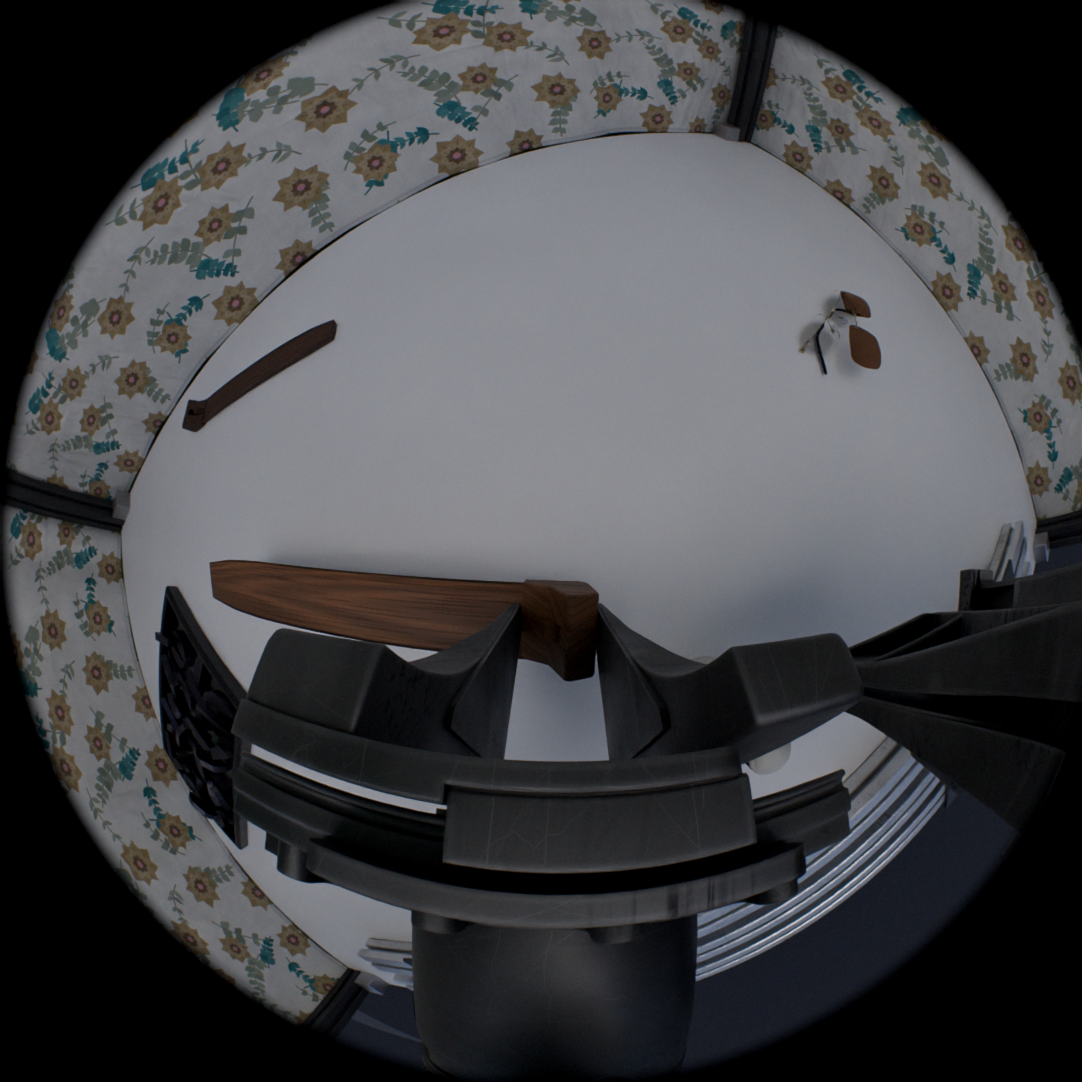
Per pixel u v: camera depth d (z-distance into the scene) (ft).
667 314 0.738
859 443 0.661
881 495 0.640
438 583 0.502
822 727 0.584
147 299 0.387
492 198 0.863
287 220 0.682
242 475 0.783
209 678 0.689
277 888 0.574
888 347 0.687
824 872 0.403
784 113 0.508
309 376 0.802
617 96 0.674
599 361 0.731
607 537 0.680
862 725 0.568
